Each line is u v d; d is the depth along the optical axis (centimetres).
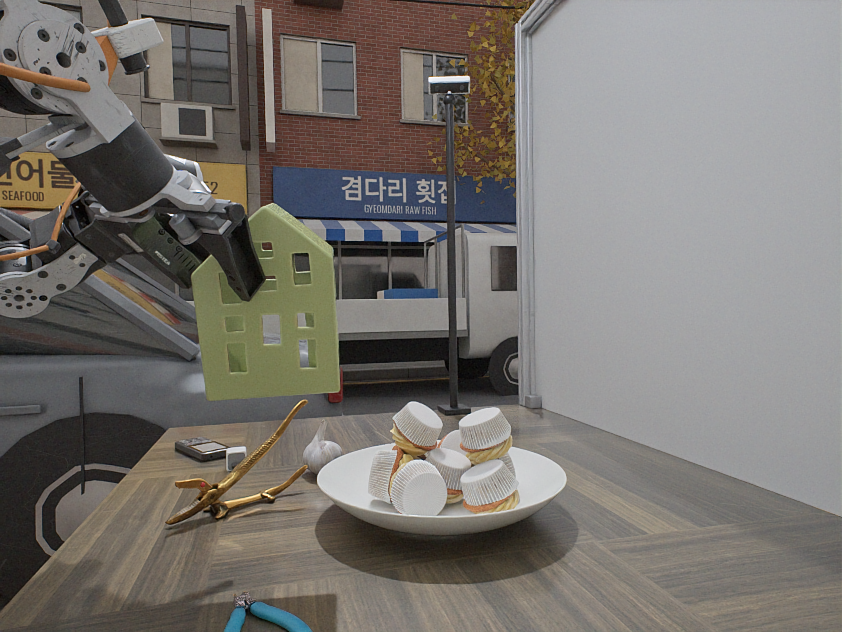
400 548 52.1
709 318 75.5
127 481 74.9
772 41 65.8
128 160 35.8
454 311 118.7
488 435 57.7
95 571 49.1
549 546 52.1
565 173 111.4
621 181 93.7
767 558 49.5
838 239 58.5
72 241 63.4
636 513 60.1
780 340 65.2
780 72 64.8
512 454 70.8
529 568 47.8
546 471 64.2
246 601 41.9
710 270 75.2
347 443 93.3
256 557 50.9
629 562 48.8
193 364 209.9
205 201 36.7
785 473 65.1
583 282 105.6
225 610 42.1
